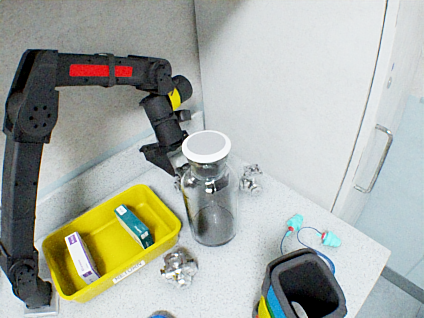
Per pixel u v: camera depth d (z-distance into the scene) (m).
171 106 0.553
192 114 0.731
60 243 0.511
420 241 0.975
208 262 0.497
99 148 0.601
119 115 0.599
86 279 0.434
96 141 0.586
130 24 0.505
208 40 0.603
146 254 0.460
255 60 0.533
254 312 0.368
